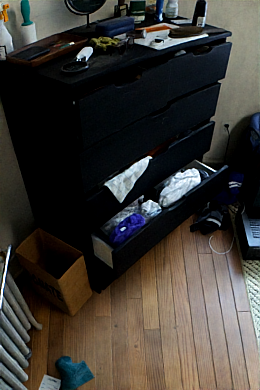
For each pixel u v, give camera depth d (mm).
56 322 1792
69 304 1700
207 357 1836
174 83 1055
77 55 789
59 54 806
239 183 2041
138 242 1500
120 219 1502
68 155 1037
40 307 1809
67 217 1410
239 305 1965
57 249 1658
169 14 1017
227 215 2104
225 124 1934
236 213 2199
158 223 1527
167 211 1514
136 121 1095
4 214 1492
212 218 2049
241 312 1951
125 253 1472
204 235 2104
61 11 852
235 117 1899
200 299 1945
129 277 1937
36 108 914
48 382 1681
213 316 1920
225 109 1835
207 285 1982
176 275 1978
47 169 1193
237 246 2105
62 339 1766
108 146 1087
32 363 1701
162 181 1625
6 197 1426
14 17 738
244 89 1697
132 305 1881
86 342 1778
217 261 2048
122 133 1089
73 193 1219
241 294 1991
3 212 1477
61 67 789
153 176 1443
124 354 1783
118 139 1098
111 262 1548
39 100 872
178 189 1523
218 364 1831
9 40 739
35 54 789
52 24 879
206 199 1761
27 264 1549
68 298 1655
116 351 1783
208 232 2083
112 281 1810
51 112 893
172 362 1802
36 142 1082
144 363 1782
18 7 712
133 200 1458
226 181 2130
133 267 1962
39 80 791
